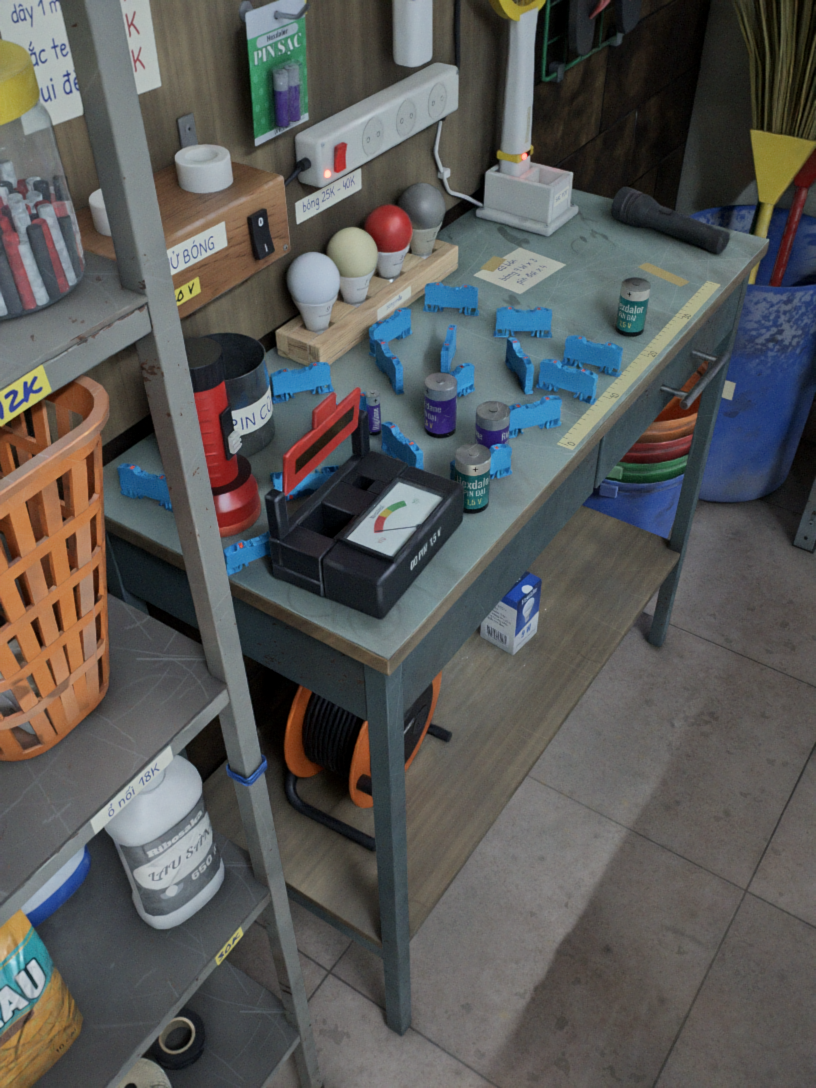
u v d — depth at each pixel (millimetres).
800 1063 1376
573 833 1634
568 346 1150
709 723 1790
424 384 1037
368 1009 1433
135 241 526
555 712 1509
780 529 2158
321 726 1273
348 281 1177
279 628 947
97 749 722
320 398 1123
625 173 1927
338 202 1182
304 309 1138
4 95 471
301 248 1157
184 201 886
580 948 1495
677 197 2225
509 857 1604
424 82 1182
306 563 876
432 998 1444
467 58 1292
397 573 866
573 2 1428
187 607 1027
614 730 1781
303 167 1073
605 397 1119
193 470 634
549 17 1470
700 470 1632
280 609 898
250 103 1003
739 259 1348
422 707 1349
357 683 925
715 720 1795
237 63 969
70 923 946
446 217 1442
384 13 1122
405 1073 1371
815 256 2090
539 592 1559
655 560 1744
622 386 1134
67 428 649
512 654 1589
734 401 2033
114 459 1047
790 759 1734
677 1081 1361
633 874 1581
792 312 1896
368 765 1271
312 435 857
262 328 1152
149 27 869
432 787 1416
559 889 1564
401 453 1021
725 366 1504
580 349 1146
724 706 1817
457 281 1311
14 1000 772
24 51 497
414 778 1427
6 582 592
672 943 1500
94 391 614
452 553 940
